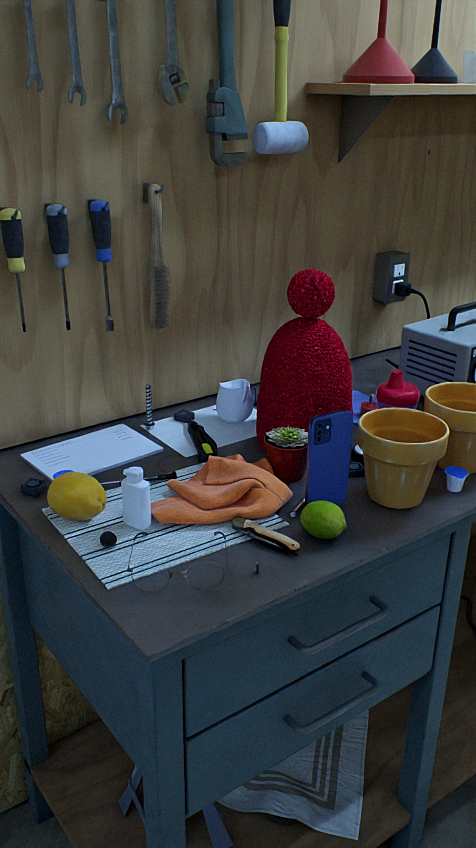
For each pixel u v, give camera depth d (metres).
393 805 1.586
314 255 1.705
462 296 2.063
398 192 1.792
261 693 1.130
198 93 1.408
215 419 1.559
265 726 1.164
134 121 1.354
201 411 1.595
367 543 1.155
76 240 1.365
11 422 1.411
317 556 1.122
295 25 1.479
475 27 1.758
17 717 1.681
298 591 1.054
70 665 1.372
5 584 1.470
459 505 1.260
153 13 1.308
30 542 1.395
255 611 1.015
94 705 1.314
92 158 1.331
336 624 1.183
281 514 1.228
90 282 1.409
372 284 1.845
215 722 1.090
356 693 1.285
